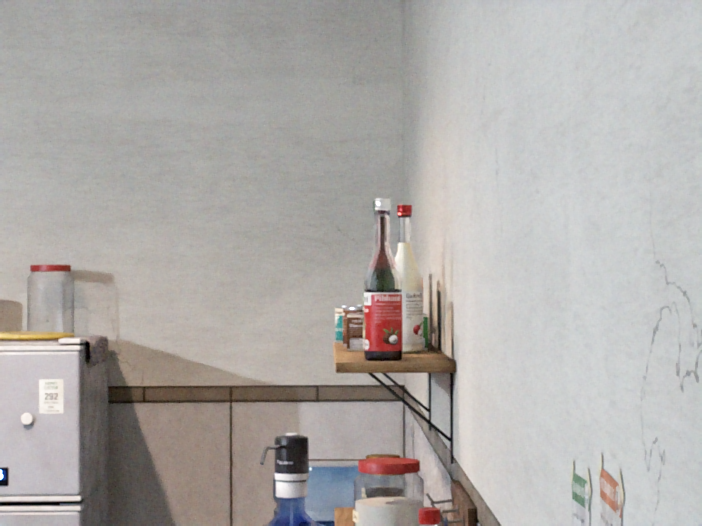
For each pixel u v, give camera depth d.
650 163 1.222
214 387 5.050
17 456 4.397
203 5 5.051
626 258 1.321
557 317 1.714
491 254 2.389
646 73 1.235
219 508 5.048
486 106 2.452
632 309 1.296
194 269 5.049
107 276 5.045
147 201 5.047
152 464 5.046
